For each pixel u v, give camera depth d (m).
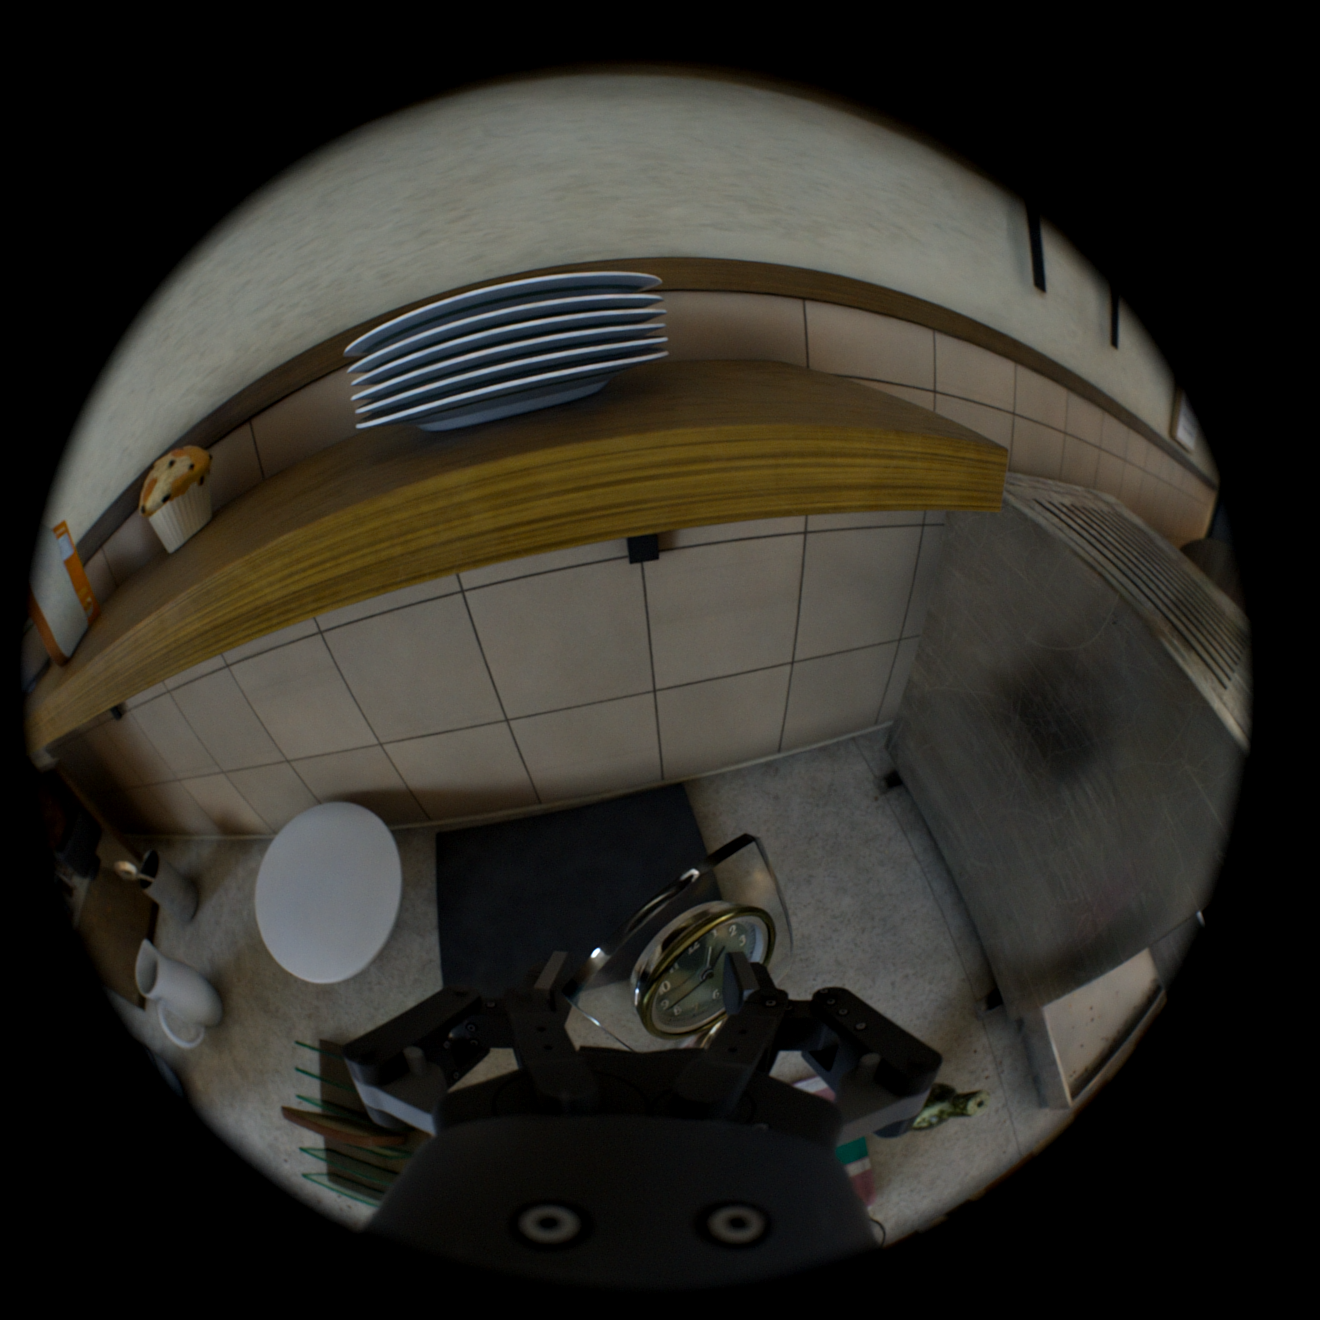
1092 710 0.213
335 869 0.423
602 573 0.405
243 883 0.478
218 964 0.360
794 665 0.514
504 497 0.120
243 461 0.252
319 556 0.115
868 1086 0.065
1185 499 0.437
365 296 0.213
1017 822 0.309
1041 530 0.240
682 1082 0.067
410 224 0.180
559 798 0.582
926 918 0.406
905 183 0.168
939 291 0.256
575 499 0.124
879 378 0.316
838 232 0.225
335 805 0.490
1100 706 0.204
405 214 0.171
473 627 0.412
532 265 0.236
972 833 0.382
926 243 0.218
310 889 0.401
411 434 0.185
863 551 0.434
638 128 0.149
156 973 0.237
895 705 0.601
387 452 0.162
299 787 0.495
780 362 0.285
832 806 0.541
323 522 0.109
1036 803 0.283
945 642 0.407
